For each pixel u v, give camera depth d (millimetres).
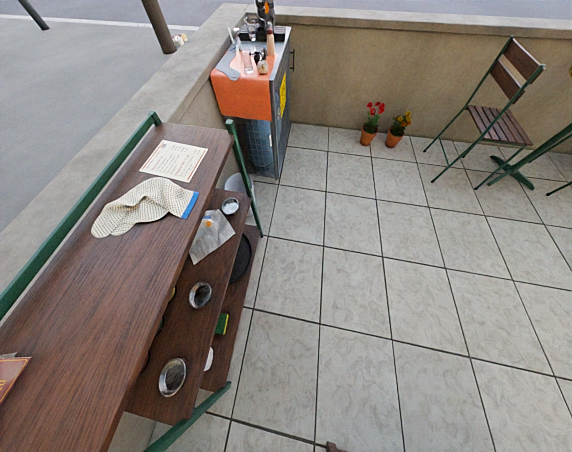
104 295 412
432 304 1189
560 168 1733
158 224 497
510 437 903
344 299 1209
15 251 497
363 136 1828
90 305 403
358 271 1295
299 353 1073
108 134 727
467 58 1397
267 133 1430
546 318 1145
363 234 1430
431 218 1493
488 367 1033
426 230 1441
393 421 933
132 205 503
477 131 1804
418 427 923
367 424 929
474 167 1749
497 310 1168
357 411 952
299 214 1522
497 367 1033
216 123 1199
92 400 328
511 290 1224
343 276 1280
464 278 1265
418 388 994
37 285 424
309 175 1724
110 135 724
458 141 1917
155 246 467
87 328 382
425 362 1047
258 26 1206
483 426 922
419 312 1168
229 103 1142
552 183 1649
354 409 956
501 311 1165
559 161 1776
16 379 342
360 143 1928
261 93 1054
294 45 1529
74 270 440
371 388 994
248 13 1409
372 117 1884
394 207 1546
